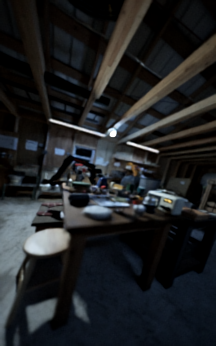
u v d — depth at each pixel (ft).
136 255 3.610
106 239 4.267
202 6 4.135
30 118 8.233
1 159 8.017
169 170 15.761
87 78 6.238
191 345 1.749
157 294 2.462
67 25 4.442
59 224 2.901
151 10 4.141
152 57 5.496
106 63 3.211
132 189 4.787
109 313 2.011
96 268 2.917
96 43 4.936
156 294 2.459
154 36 4.743
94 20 4.419
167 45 5.102
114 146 11.636
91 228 1.382
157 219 1.895
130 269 3.031
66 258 1.598
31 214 5.514
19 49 5.076
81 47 5.116
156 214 2.167
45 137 9.065
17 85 5.229
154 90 4.158
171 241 4.007
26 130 8.485
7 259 2.827
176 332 1.877
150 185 4.708
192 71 3.101
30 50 3.127
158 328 1.897
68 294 1.663
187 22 4.482
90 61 5.602
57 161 9.806
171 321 2.017
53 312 1.920
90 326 1.809
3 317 1.777
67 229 1.258
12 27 4.534
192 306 2.314
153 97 4.283
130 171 12.751
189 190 12.831
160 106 8.127
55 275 2.580
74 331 1.729
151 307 2.195
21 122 8.267
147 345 1.686
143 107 4.953
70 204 2.066
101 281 2.585
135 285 2.600
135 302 2.245
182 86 6.824
